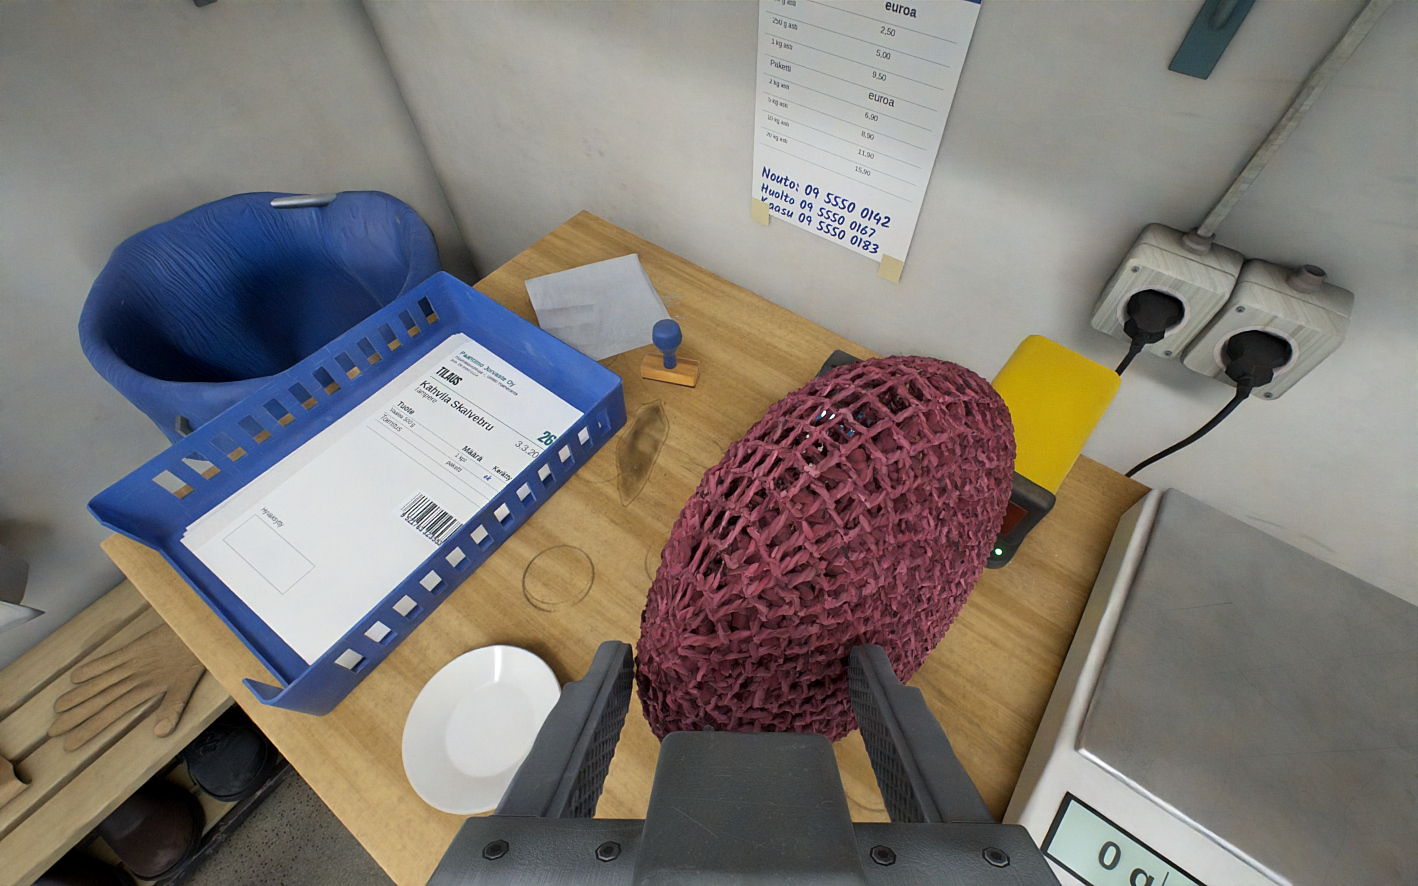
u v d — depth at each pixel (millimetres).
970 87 474
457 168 1025
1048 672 467
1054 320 566
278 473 551
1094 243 498
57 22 651
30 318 746
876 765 181
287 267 896
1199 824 351
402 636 467
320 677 412
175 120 767
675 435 590
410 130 1013
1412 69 336
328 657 408
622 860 109
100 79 697
